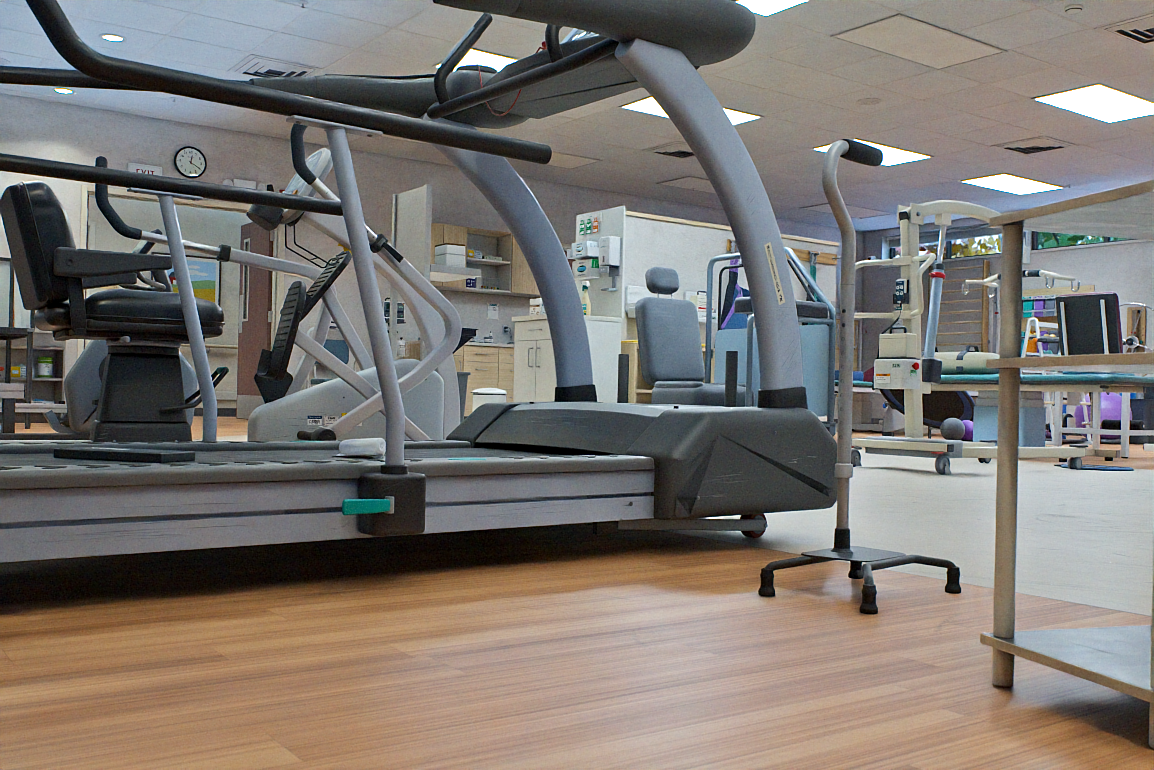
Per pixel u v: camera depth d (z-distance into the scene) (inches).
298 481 72.80
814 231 620.81
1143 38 296.42
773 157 453.59
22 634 58.76
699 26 91.45
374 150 458.01
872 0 274.24
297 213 142.26
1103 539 112.76
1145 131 397.01
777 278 100.99
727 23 93.35
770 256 100.28
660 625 64.96
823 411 261.44
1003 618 52.53
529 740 42.74
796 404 102.71
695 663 55.82
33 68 92.49
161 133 412.54
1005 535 52.55
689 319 285.22
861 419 506.93
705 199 552.44
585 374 127.60
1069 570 90.69
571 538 103.78
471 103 104.58
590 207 529.23
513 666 54.33
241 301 470.14
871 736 44.28
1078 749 43.22
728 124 96.30
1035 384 278.85
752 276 100.00
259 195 104.70
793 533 111.68
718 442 94.27
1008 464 52.54
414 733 43.28
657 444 93.97
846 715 47.17
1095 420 328.13
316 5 286.93
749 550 98.36
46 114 389.52
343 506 71.06
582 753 41.33
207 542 69.04
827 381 260.63
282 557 87.85
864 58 320.53
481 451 107.31
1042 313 545.33
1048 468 241.78
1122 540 112.29
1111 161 446.40
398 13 291.70
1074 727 46.19
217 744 41.38
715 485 94.10
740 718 46.36
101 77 63.38
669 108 92.58
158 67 65.19
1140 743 44.19
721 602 72.80
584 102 112.32
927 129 401.49
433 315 155.75
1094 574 88.82
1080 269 535.75
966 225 589.09
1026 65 323.53
